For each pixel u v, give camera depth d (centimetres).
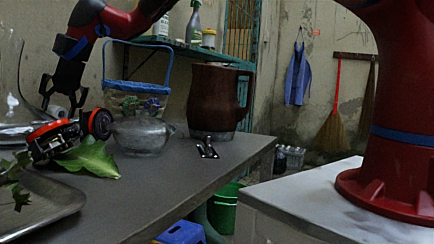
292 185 38.2
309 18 324.1
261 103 301.8
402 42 31.4
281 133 350.3
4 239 17.0
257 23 262.6
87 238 22.2
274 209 31.3
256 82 277.0
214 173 43.5
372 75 296.2
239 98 242.2
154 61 125.1
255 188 36.2
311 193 35.4
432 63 28.4
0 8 60.6
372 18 35.9
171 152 54.0
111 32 75.8
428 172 28.4
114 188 33.9
